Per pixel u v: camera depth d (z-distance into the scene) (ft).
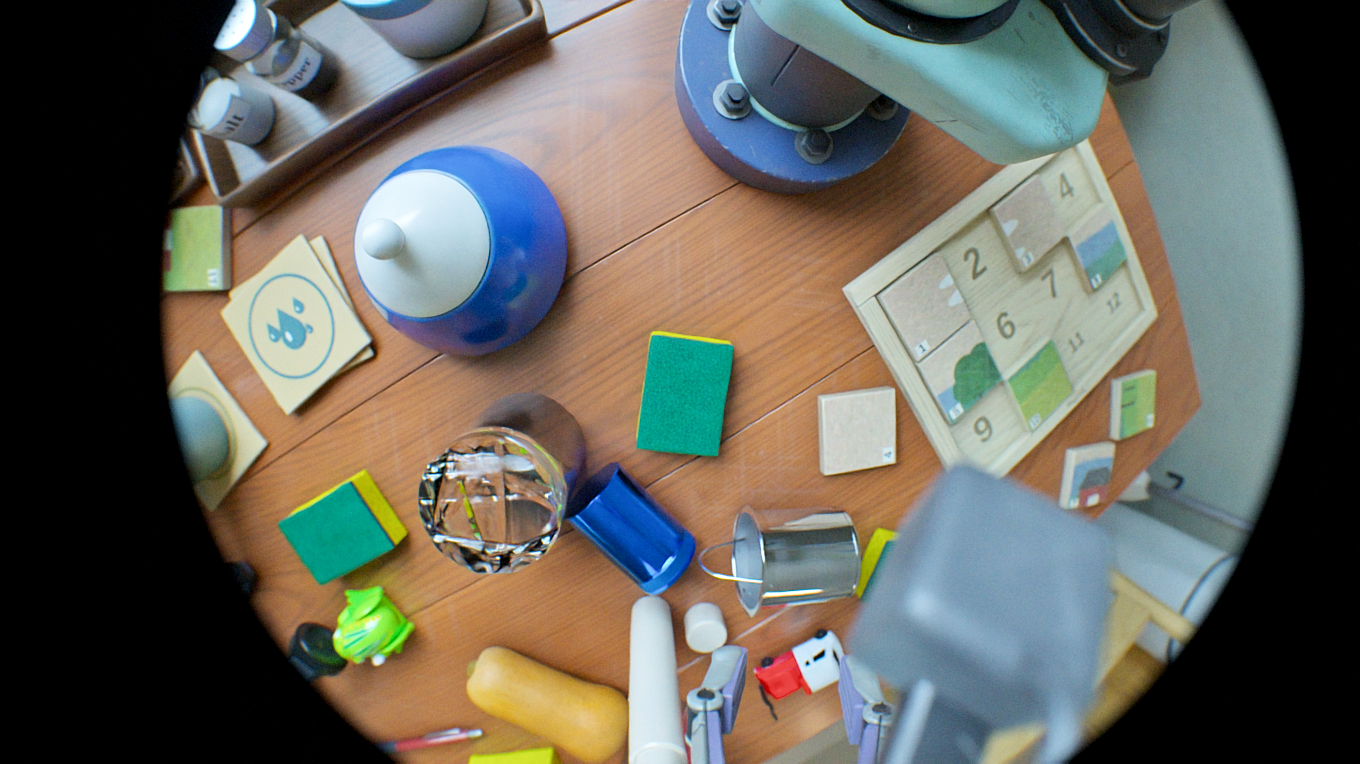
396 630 0.944
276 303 0.893
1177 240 2.551
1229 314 2.386
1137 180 1.352
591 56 1.036
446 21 0.849
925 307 1.153
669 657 0.904
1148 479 2.209
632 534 0.930
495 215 0.785
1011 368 1.237
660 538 0.957
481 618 1.033
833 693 1.220
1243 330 2.325
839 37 0.558
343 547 0.897
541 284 0.909
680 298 1.096
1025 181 1.220
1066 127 0.573
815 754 3.945
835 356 1.170
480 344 0.889
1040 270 1.260
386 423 0.982
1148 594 1.550
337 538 0.893
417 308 0.729
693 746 0.360
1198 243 2.415
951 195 1.214
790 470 1.161
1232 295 2.319
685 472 1.114
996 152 0.639
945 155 1.207
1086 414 1.340
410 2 0.734
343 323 0.927
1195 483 3.140
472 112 0.993
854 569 0.967
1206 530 3.163
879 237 1.180
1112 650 1.489
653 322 1.087
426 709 1.007
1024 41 0.556
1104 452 1.321
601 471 1.053
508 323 0.883
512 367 1.033
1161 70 2.139
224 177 0.825
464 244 0.727
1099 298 1.311
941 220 1.169
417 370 0.994
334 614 0.959
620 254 1.068
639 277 1.078
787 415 1.154
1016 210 1.196
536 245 0.874
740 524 1.124
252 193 0.838
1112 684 2.917
